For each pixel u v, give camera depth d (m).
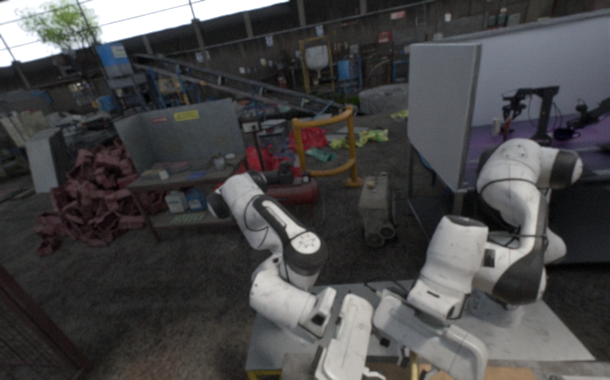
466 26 9.670
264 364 1.027
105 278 2.819
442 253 0.485
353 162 3.493
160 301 2.398
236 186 0.778
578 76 2.140
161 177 2.866
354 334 0.552
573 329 1.623
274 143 6.086
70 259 3.257
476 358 0.442
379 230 2.309
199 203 3.210
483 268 0.505
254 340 1.121
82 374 1.857
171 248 3.100
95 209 3.667
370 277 2.236
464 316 1.060
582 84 2.163
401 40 10.130
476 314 1.053
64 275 2.989
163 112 3.088
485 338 0.975
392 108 7.138
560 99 2.232
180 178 2.820
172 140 3.249
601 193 2.332
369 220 2.328
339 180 3.904
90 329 2.252
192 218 3.130
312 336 0.535
